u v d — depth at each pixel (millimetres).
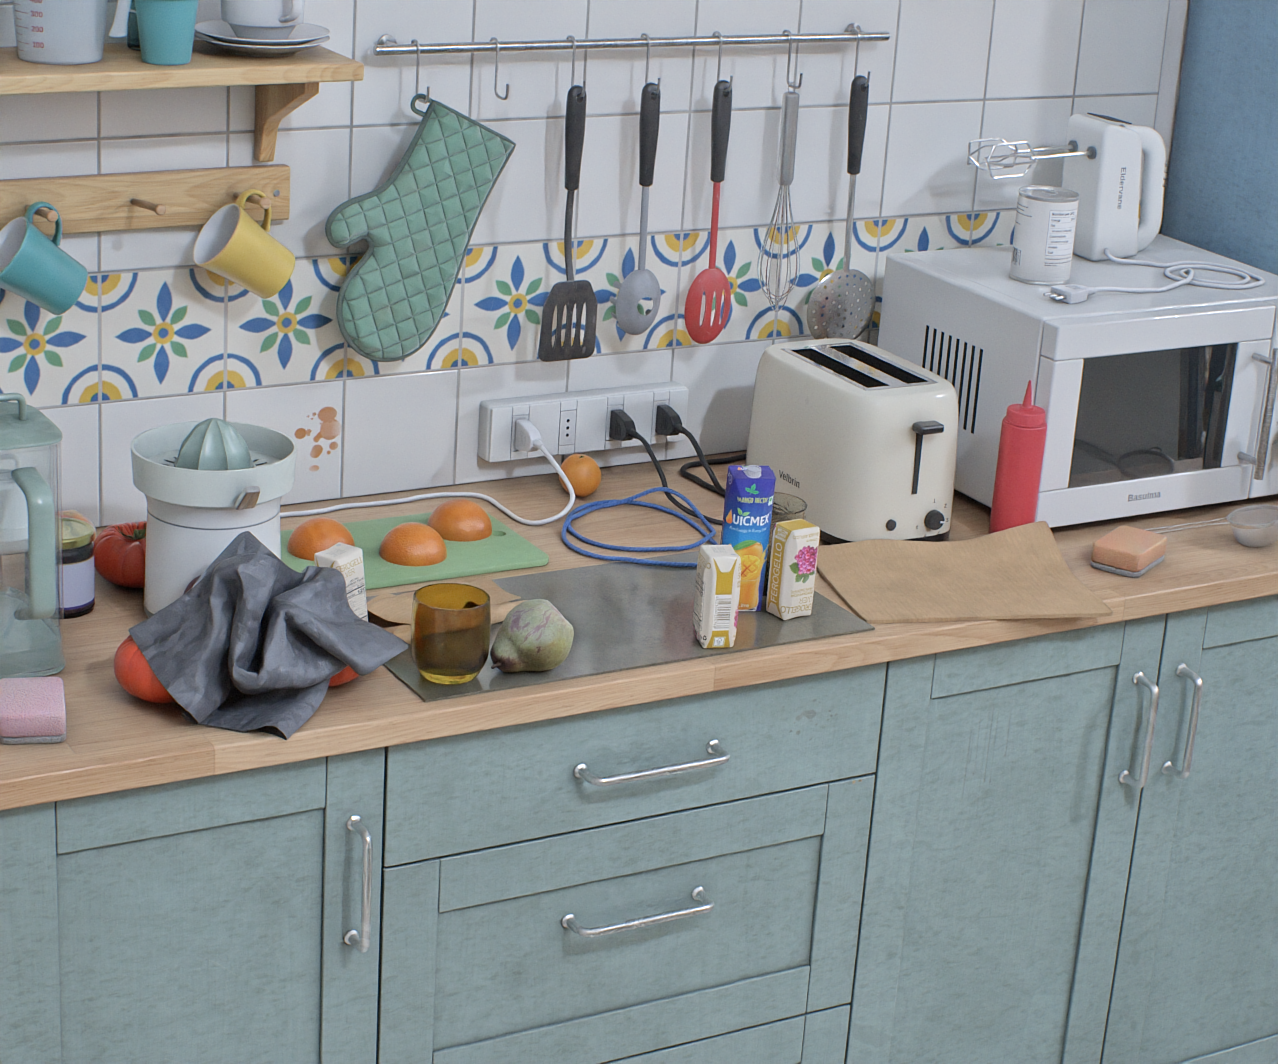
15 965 2430
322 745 2496
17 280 2730
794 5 3211
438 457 3170
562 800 2688
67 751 2406
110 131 2826
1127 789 3107
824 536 3070
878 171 3357
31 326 2853
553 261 3158
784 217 3307
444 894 2652
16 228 2771
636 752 2715
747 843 2834
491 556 2945
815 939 2932
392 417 3120
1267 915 3327
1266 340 3220
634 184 3181
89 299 2877
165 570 2664
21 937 2423
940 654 2884
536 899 2721
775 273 3327
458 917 2678
